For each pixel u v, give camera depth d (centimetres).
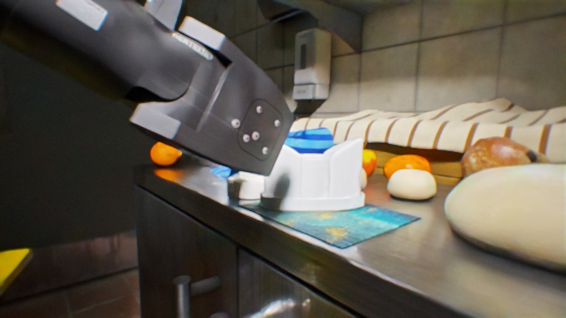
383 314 22.0
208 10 181.9
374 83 100.9
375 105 101.2
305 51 110.2
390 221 32.9
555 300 19.0
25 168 160.9
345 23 97.4
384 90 98.3
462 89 81.1
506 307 18.2
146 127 20.2
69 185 174.0
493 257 24.8
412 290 20.2
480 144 40.4
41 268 169.9
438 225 32.2
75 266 180.1
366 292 23.0
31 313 155.3
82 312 156.5
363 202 37.4
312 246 27.1
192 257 47.9
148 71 19.4
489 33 75.6
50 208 169.6
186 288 37.6
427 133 52.1
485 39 76.3
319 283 26.7
